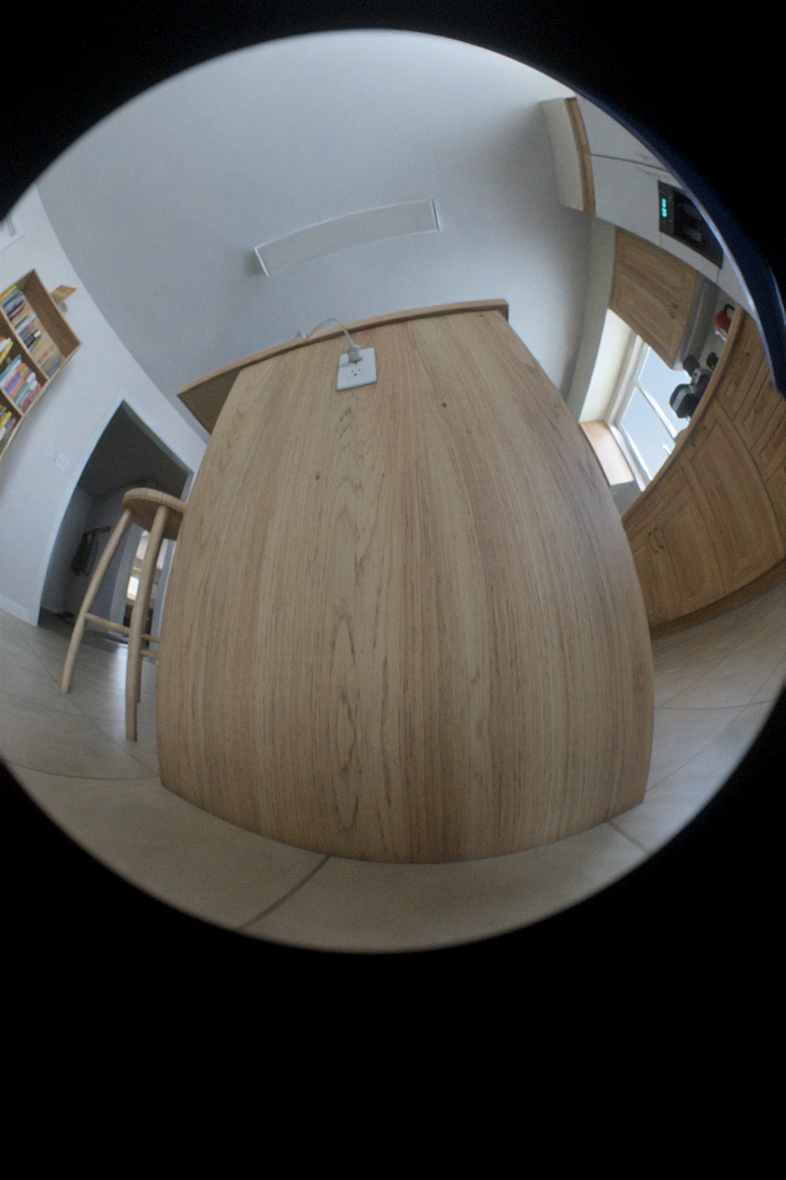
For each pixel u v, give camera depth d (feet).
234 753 0.729
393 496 1.163
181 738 0.773
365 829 0.504
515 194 3.468
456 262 5.239
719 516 2.029
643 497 4.147
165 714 0.844
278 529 1.220
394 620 0.913
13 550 2.514
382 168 3.344
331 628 0.947
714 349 2.181
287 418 1.604
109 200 2.123
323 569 1.074
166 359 6.877
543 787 0.457
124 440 9.484
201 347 6.802
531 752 0.552
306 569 1.090
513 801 0.461
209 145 2.110
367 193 3.878
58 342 3.468
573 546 0.863
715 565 2.050
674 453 3.027
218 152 2.368
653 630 3.761
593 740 0.490
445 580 0.941
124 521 2.154
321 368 1.798
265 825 0.528
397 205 3.998
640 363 5.317
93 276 3.771
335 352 1.869
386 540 1.073
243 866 0.265
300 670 0.886
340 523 1.159
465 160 2.977
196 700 0.873
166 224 3.545
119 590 8.947
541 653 0.723
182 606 1.132
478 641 0.806
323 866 0.358
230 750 0.737
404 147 2.861
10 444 2.477
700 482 2.485
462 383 1.405
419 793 0.566
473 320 1.723
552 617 0.770
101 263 3.584
